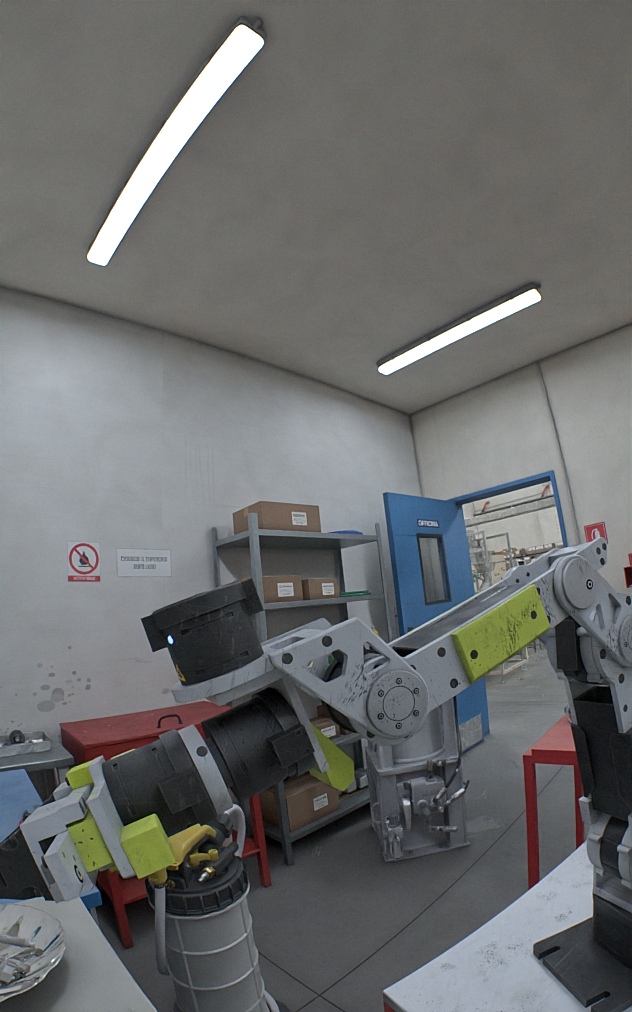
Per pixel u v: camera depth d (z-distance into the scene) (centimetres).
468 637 29.7
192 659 25.3
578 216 187.3
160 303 232.7
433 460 410.3
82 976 32.3
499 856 173.2
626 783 32.4
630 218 184.8
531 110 131.8
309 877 177.9
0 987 27.1
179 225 180.4
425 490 414.5
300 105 130.4
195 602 25.5
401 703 26.7
